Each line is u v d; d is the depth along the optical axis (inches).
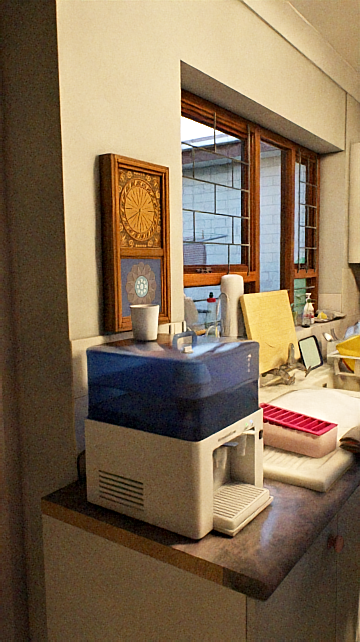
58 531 47.33
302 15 85.25
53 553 48.08
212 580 37.61
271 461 54.72
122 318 55.02
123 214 54.46
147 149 59.15
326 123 106.37
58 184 49.49
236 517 41.54
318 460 54.70
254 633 36.05
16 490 57.10
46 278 51.84
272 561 37.49
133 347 58.43
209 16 68.32
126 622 43.31
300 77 94.13
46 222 51.01
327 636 49.91
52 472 54.36
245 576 35.90
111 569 43.72
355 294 128.47
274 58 84.93
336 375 99.30
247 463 47.84
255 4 77.32
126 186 54.56
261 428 48.16
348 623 55.62
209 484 40.78
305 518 43.73
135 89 56.91
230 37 73.04
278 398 79.95
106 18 52.66
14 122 52.28
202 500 40.03
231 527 40.97
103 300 54.33
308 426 57.26
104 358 54.58
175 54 62.60
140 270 57.29
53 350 52.32
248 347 81.95
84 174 51.27
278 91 86.83
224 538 40.73
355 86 117.00
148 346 60.69
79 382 51.75
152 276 59.13
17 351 55.74
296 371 98.07
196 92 75.72
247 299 82.62
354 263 126.43
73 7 48.98
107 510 45.70
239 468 48.40
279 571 36.64
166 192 59.49
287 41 88.33
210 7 68.41
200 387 45.03
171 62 62.03
